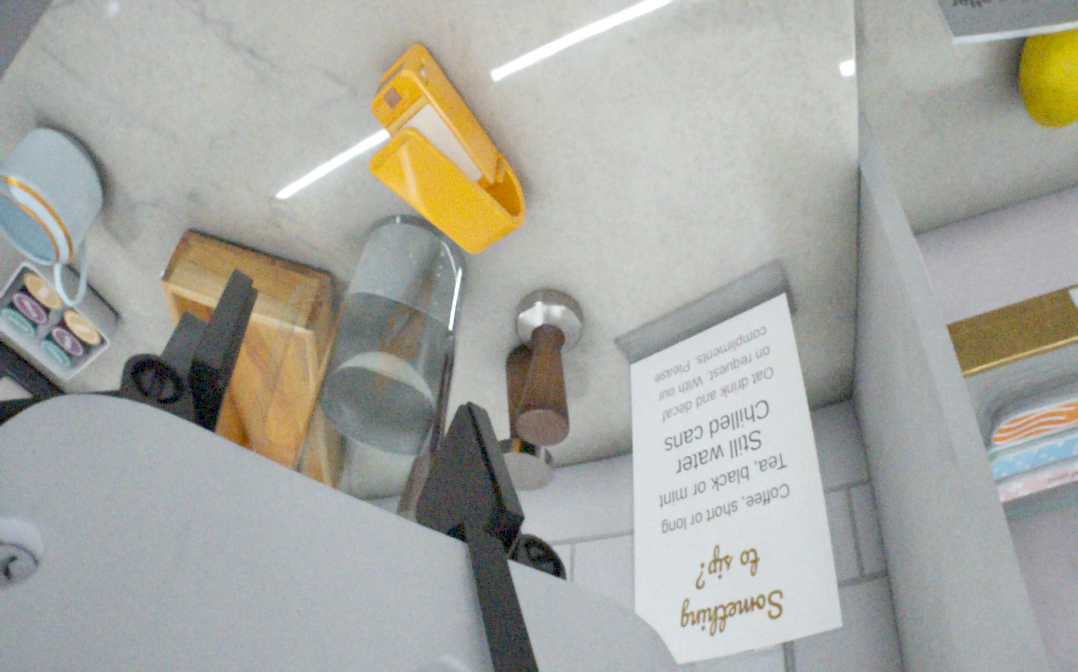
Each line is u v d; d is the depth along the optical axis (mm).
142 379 72
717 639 337
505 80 334
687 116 340
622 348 494
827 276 418
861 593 430
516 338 495
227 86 339
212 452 52
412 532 65
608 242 414
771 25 294
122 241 444
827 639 425
